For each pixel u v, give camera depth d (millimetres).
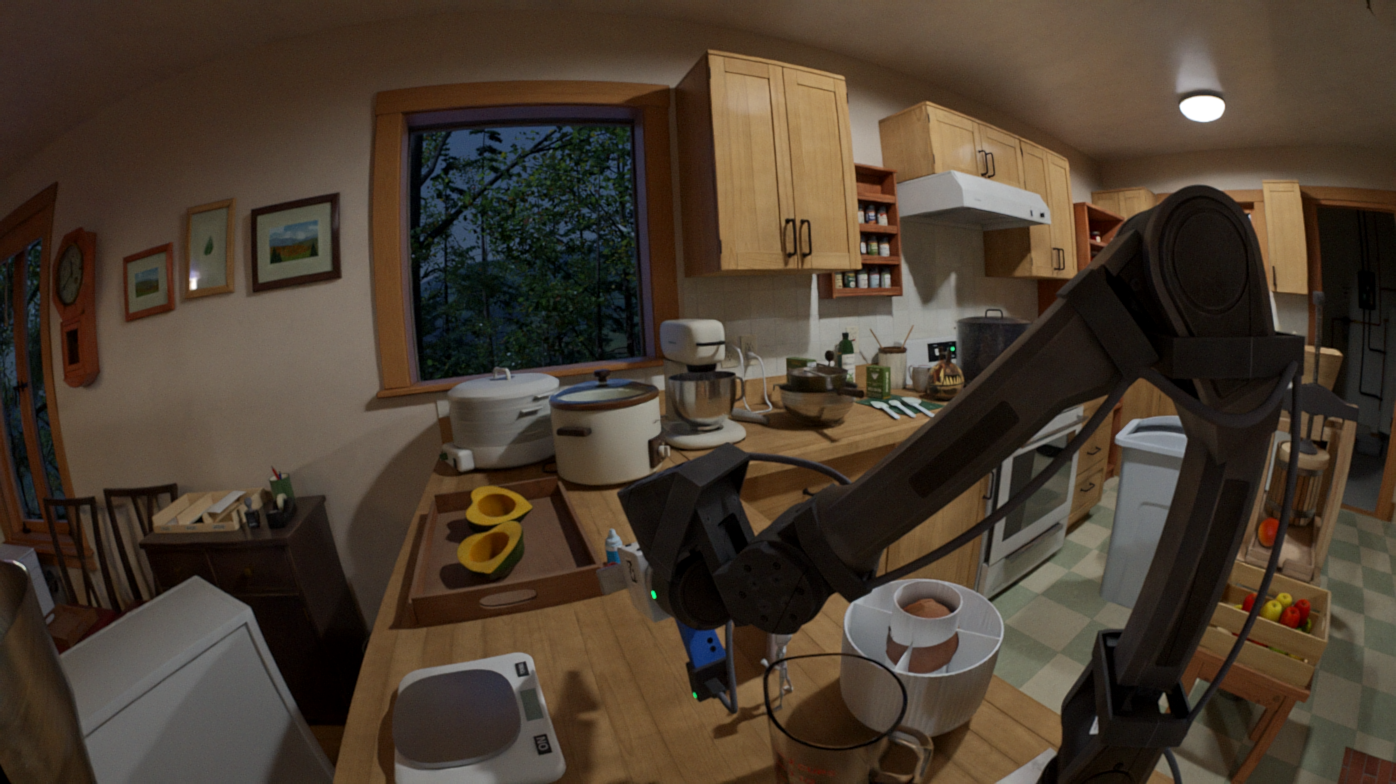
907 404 1748
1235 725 632
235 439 1194
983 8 1378
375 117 1283
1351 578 684
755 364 1930
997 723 356
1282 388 98
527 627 593
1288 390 874
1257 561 887
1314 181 1225
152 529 970
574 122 1743
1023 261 2191
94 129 656
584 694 470
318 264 1266
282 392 1266
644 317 1857
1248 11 624
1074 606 1626
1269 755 416
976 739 344
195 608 630
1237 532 129
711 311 1836
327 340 1322
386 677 452
